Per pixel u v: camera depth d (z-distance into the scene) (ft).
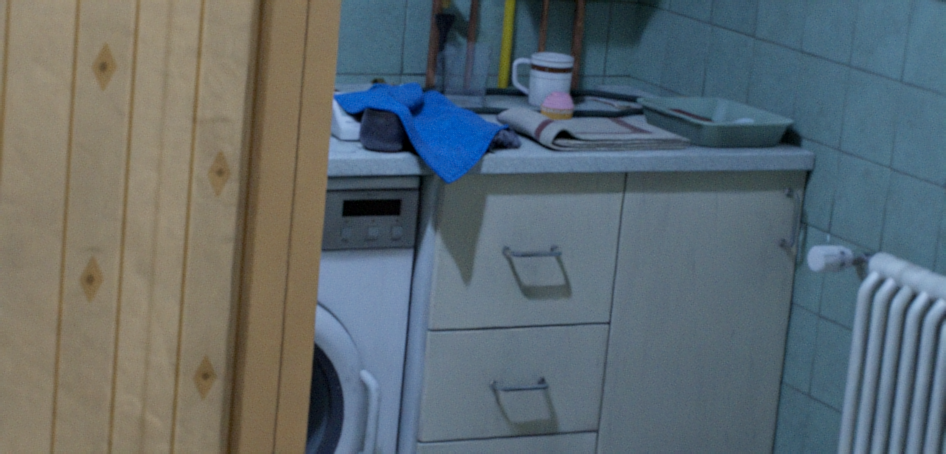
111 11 5.476
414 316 14.392
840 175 14.980
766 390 15.499
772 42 15.576
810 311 15.286
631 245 14.787
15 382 5.571
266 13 5.634
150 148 5.592
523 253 14.319
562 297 14.646
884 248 14.621
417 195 14.229
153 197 5.623
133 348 5.685
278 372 5.828
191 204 5.670
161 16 5.533
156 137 5.593
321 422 14.378
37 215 5.505
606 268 14.743
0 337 5.530
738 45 15.891
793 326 15.433
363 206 14.082
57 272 5.557
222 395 5.817
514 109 14.853
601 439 15.007
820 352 15.193
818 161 15.171
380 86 14.603
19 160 5.456
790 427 15.482
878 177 14.657
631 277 14.839
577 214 14.563
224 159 5.682
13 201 5.471
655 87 16.754
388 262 14.256
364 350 14.315
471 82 16.473
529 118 14.666
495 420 14.627
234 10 5.610
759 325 15.359
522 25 16.553
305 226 5.772
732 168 14.917
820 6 15.119
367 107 13.988
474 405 14.536
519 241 14.422
